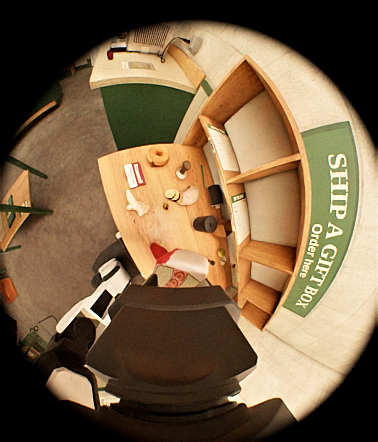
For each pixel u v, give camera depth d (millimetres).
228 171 283
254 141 204
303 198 117
